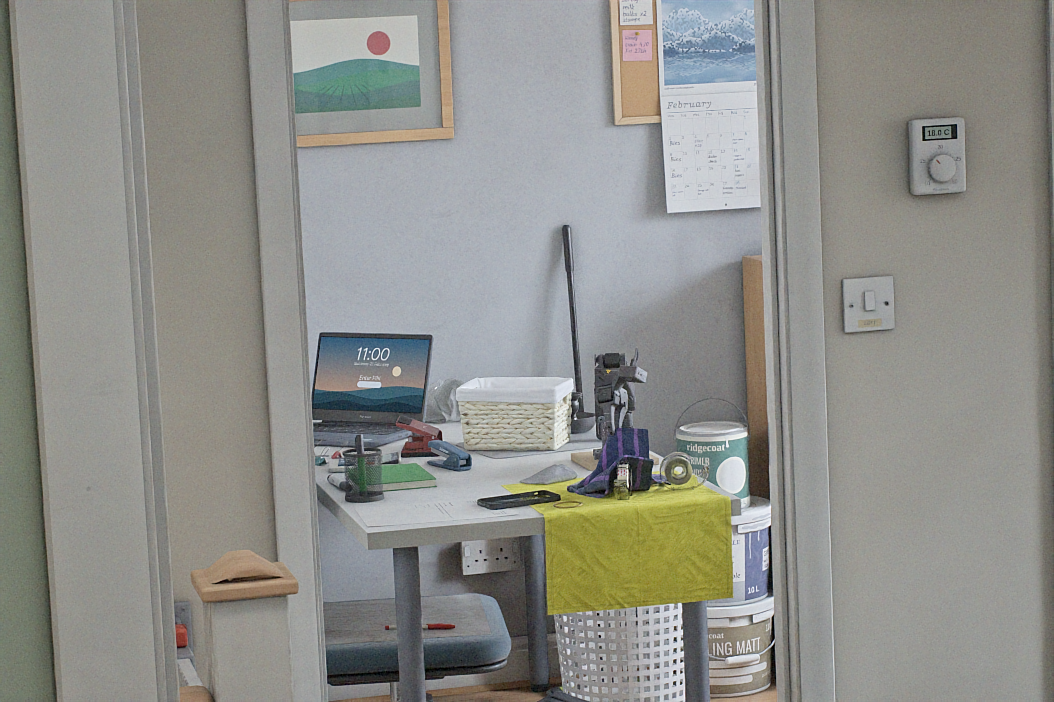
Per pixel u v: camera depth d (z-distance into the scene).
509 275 6.619
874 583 4.285
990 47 4.226
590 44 6.601
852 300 4.210
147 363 1.492
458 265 6.584
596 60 6.609
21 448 1.442
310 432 4.062
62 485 1.434
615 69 6.607
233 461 4.008
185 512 3.999
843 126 4.182
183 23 3.914
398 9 6.457
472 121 6.551
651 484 5.349
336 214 6.495
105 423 1.441
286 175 3.968
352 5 6.429
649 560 5.173
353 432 6.148
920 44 4.197
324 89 6.441
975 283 4.267
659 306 6.723
